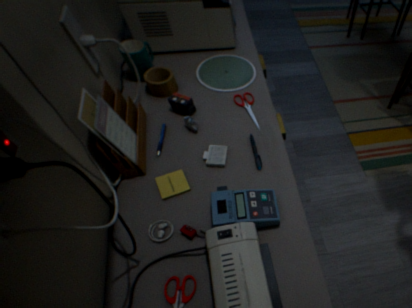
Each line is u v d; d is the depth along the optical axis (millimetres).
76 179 523
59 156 487
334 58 2286
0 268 338
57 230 447
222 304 482
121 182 662
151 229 611
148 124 756
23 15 465
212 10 824
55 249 435
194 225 623
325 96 2055
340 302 1341
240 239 538
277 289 538
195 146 731
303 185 1654
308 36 2413
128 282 553
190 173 689
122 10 773
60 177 479
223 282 497
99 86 691
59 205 463
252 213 599
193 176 685
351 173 1725
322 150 1798
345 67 2238
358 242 1501
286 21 2511
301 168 1715
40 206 421
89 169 574
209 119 782
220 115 792
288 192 683
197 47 910
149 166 690
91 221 546
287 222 643
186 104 746
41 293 392
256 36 2361
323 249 1466
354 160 1778
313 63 2238
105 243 581
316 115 1951
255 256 531
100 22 773
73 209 498
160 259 575
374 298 1362
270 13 2556
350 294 1363
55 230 443
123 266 568
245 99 826
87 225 530
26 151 414
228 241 534
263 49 2279
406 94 2131
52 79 509
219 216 582
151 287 552
